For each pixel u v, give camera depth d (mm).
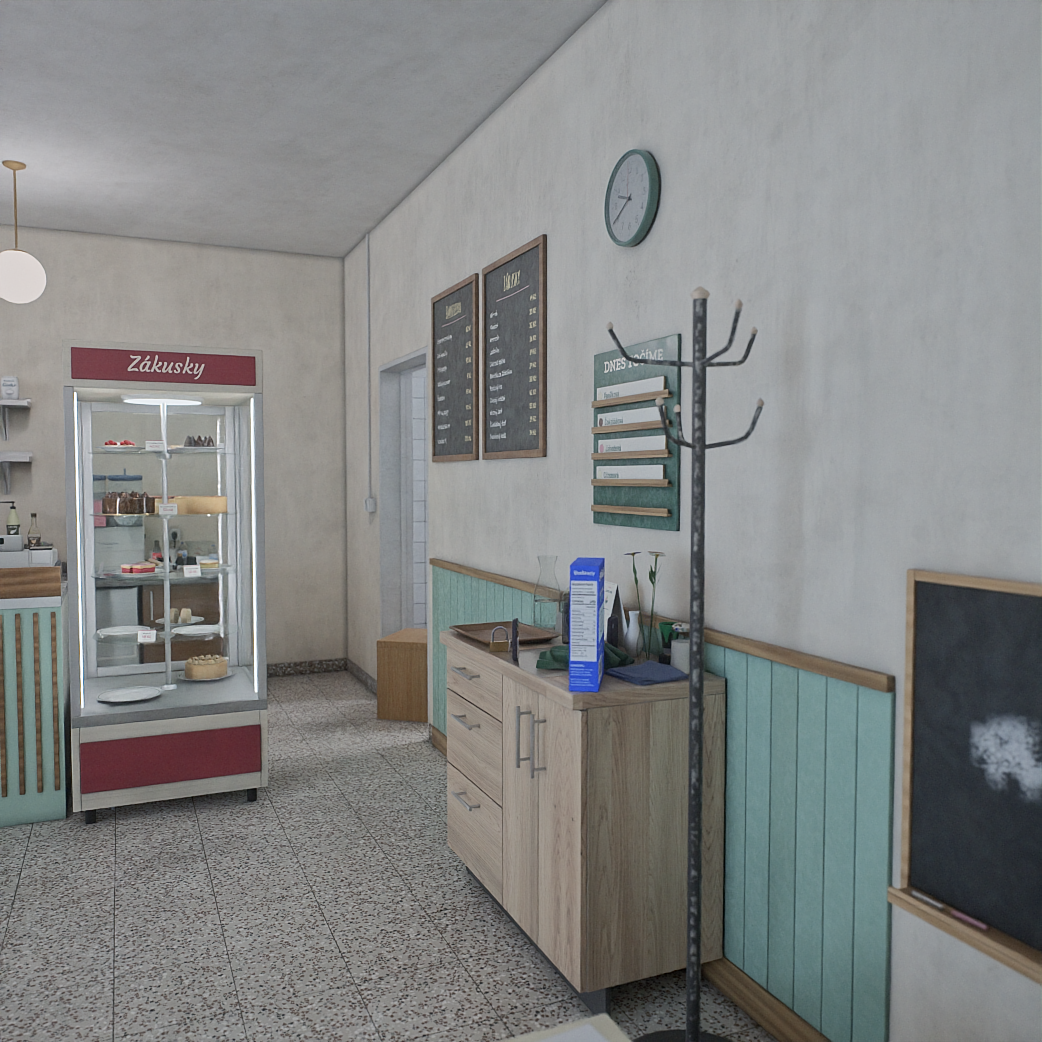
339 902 2949
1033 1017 1612
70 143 4173
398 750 4591
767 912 2258
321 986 2462
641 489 2763
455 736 3057
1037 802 1582
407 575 5675
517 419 3620
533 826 2485
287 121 3914
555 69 3274
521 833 2561
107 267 5756
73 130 4016
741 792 2344
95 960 2595
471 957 2612
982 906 1687
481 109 3786
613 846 2266
